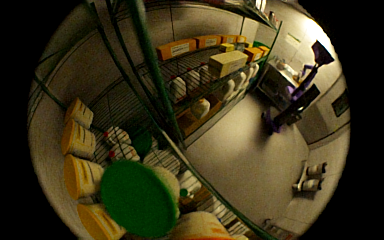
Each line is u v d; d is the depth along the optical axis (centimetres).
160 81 19.7
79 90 30.1
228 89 72.8
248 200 85.9
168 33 47.5
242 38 73.6
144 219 8.0
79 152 18.1
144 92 78.1
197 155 124.0
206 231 8.7
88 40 15.3
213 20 52.1
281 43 69.7
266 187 89.9
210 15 45.7
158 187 11.0
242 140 129.9
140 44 10.6
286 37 50.7
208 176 110.3
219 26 61.3
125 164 12.3
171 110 32.0
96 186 15.3
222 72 38.5
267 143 123.6
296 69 75.3
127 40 34.6
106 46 25.3
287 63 87.0
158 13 29.5
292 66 80.3
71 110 20.1
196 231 9.0
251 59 49.5
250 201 84.4
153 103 90.2
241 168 111.2
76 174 9.4
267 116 130.0
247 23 68.2
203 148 128.1
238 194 93.6
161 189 10.9
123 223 6.7
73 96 27.7
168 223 8.0
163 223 8.0
